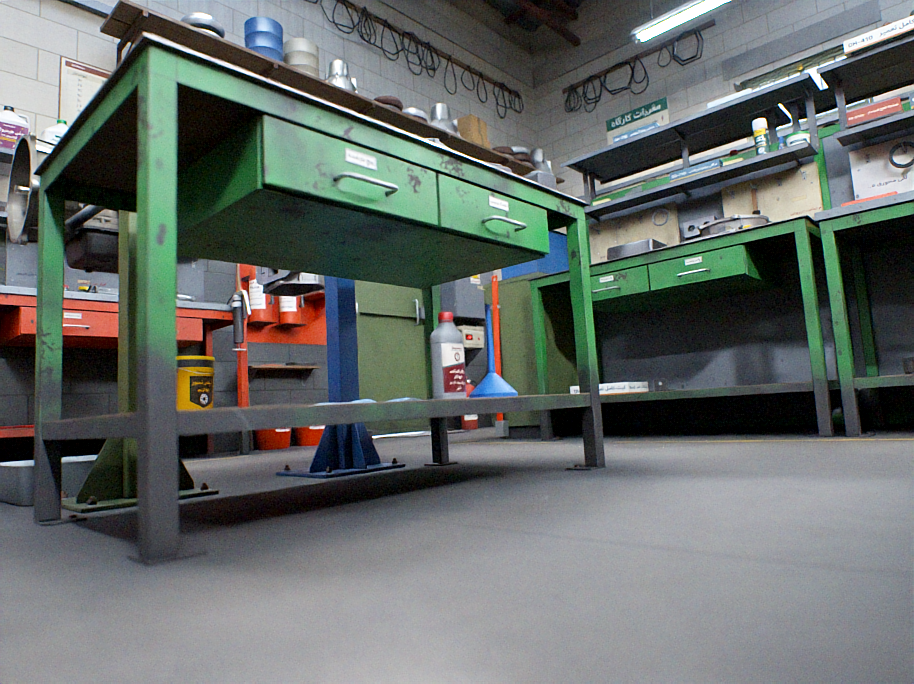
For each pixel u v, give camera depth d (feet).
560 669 1.469
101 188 4.885
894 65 9.074
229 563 2.771
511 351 11.744
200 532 3.599
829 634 1.565
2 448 10.193
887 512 2.986
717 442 7.903
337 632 1.812
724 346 10.552
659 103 20.107
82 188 4.781
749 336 10.272
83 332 9.826
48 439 4.166
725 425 10.471
